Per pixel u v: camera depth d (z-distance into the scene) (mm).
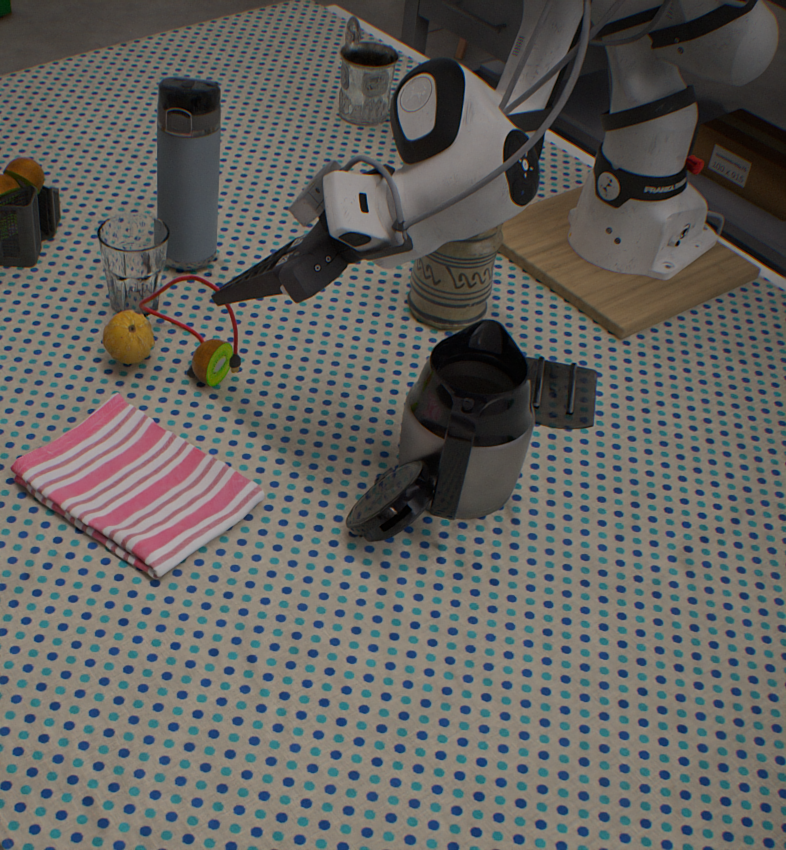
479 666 1226
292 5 2257
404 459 1354
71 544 1321
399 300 1629
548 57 1221
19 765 1136
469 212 1159
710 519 1373
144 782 1128
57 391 1487
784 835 1103
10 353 1534
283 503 1370
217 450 1425
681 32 1400
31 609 1260
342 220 1184
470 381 1379
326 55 2115
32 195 1636
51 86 2014
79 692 1193
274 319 1593
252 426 1454
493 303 1632
